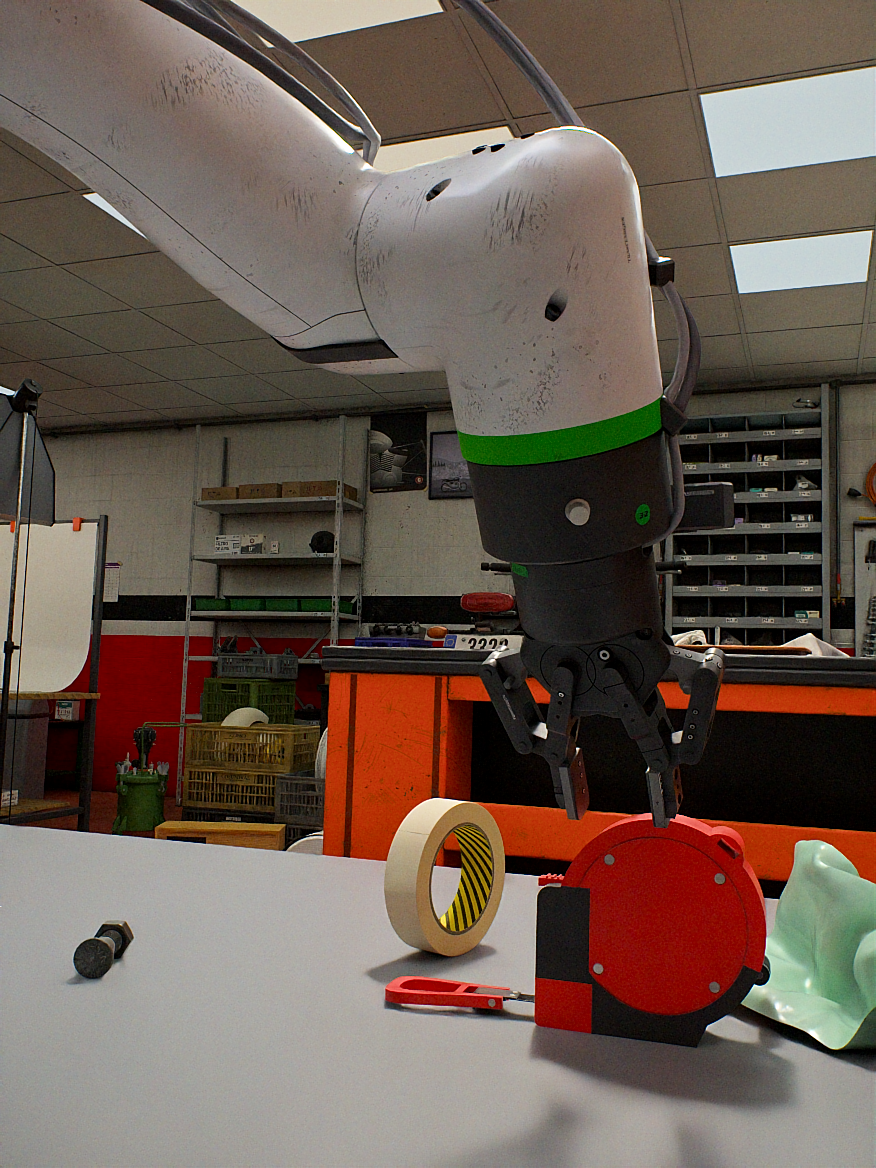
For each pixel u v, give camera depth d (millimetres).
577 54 3101
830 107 3329
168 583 7675
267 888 983
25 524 5306
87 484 8026
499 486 496
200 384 6815
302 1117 479
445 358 499
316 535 7018
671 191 3943
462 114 3453
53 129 441
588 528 487
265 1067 538
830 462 6146
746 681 1088
